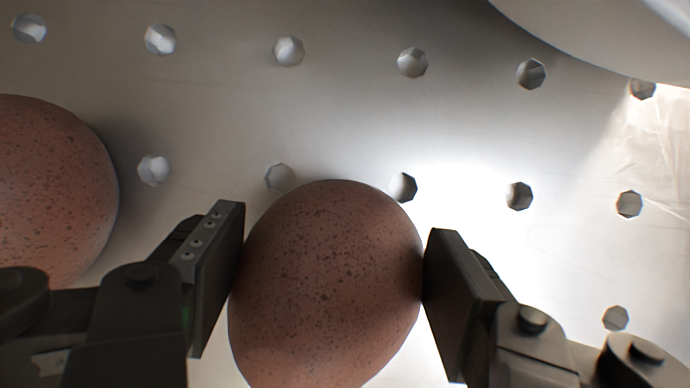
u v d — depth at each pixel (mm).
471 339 80
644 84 171
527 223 165
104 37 150
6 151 100
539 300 168
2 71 148
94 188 117
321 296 90
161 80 152
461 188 163
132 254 156
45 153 106
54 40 149
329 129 158
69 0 148
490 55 160
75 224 113
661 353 65
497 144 162
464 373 81
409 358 166
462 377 84
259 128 156
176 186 155
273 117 156
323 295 90
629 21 72
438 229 108
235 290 100
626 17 72
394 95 159
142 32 151
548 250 167
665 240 170
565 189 166
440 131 161
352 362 91
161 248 84
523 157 164
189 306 73
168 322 56
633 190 168
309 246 97
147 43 153
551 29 95
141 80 152
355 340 90
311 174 158
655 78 96
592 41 88
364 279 95
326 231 100
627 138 166
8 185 99
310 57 155
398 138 160
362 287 94
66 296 65
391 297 99
